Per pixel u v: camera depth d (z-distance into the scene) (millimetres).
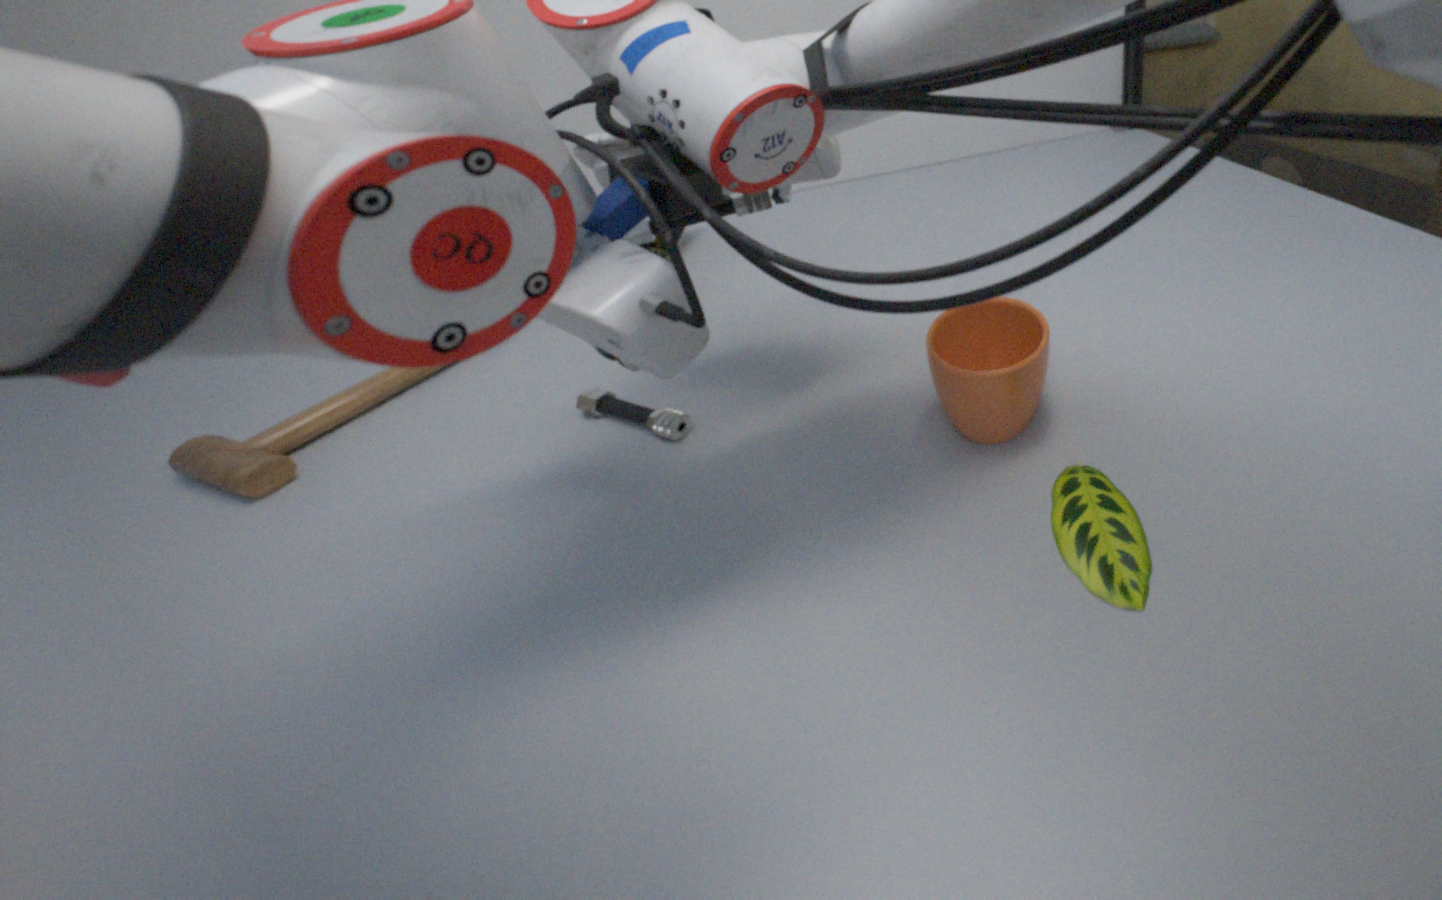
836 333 691
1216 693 346
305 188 161
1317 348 649
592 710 343
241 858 288
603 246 368
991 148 1339
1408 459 504
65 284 125
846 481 492
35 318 124
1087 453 516
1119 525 445
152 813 304
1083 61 1403
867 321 713
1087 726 332
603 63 345
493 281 202
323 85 241
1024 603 396
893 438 536
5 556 441
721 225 295
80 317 130
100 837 296
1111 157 1294
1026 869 280
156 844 293
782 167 368
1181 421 550
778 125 344
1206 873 278
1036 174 1199
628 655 370
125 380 632
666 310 334
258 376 635
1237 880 275
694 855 286
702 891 275
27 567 433
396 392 598
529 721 338
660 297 342
